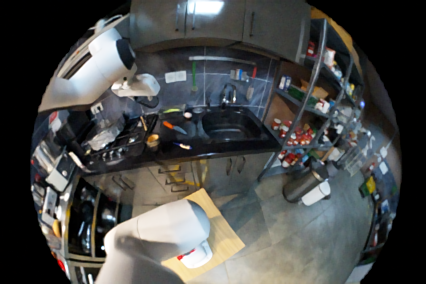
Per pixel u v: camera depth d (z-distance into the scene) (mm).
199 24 216
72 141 366
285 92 791
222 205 1257
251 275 727
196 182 842
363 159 1659
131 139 607
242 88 841
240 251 920
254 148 613
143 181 692
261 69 688
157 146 487
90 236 373
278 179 1518
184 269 332
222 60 610
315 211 1155
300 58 354
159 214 160
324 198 936
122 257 54
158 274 56
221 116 916
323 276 429
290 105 1041
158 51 436
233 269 787
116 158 504
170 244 134
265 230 1062
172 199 1040
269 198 1324
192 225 158
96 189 671
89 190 564
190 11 134
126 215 1031
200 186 910
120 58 76
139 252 106
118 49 58
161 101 791
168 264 337
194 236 154
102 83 89
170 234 139
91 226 436
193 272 328
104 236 638
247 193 1367
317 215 1109
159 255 125
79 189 517
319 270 537
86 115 472
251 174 926
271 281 640
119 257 53
